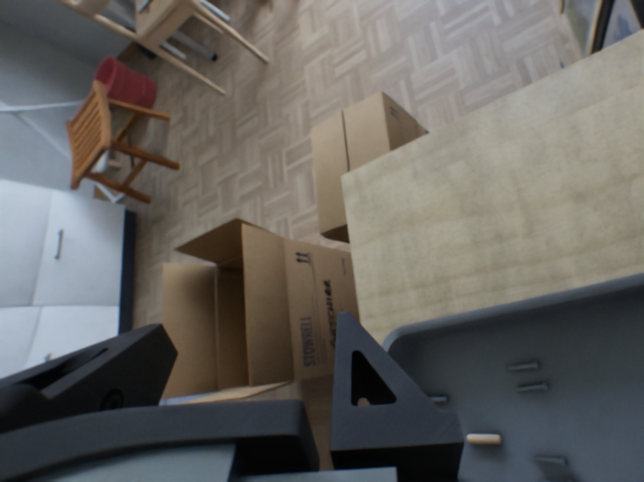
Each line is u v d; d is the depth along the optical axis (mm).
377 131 917
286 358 1010
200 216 1995
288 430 71
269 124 1816
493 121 411
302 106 1708
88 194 2687
